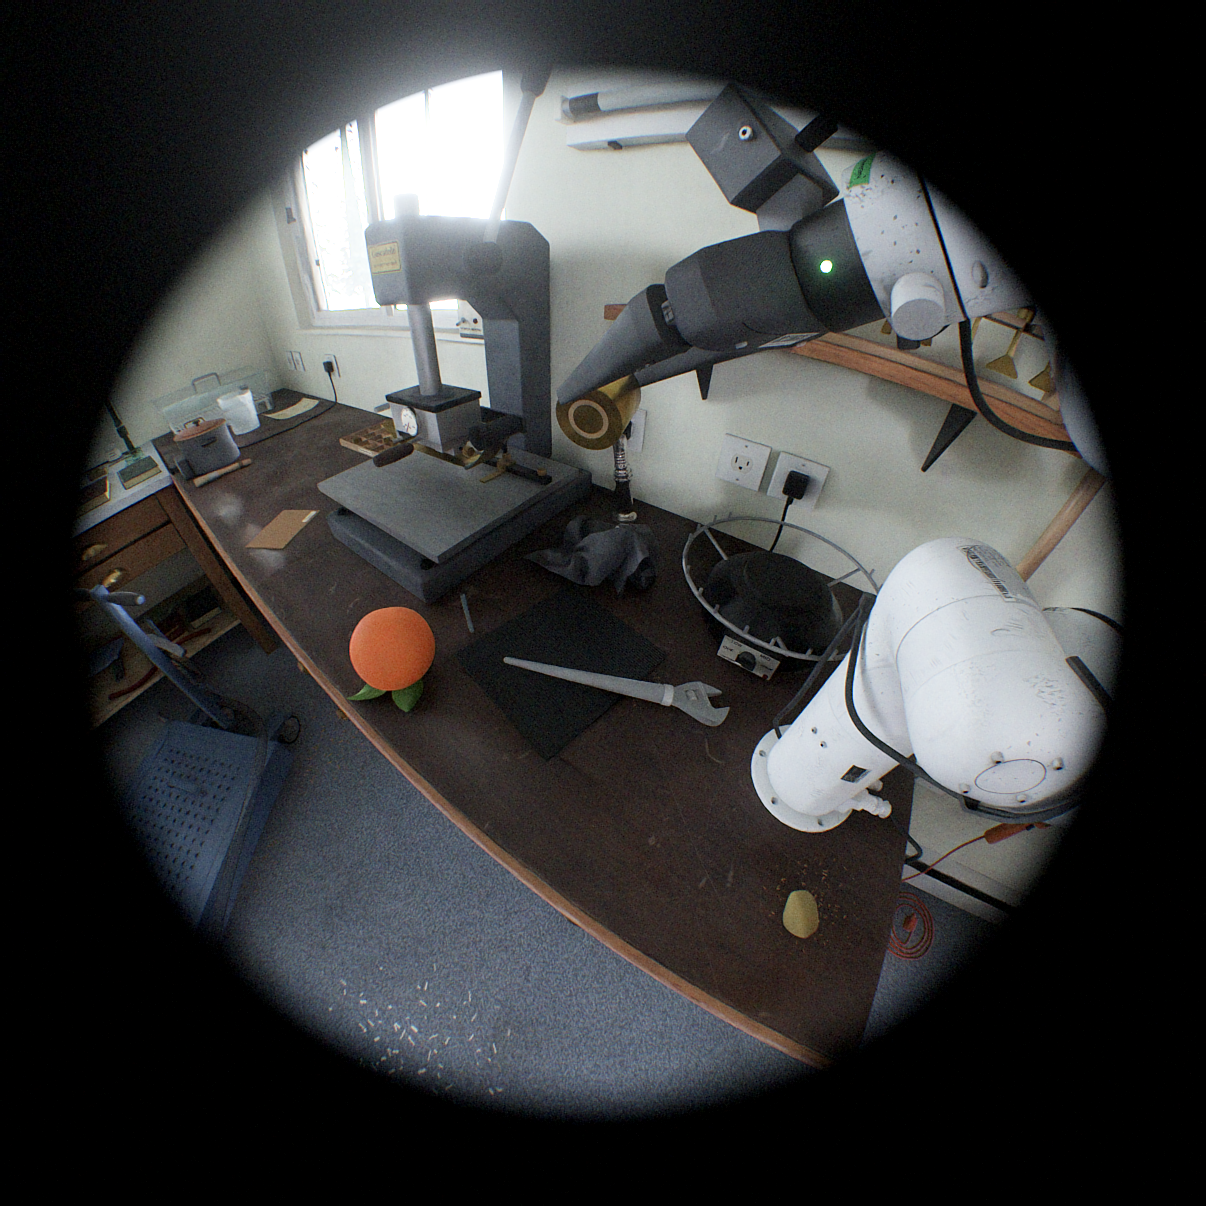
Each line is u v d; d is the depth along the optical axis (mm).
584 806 380
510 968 833
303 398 1368
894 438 493
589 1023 747
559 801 383
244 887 868
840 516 607
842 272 123
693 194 447
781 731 437
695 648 539
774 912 305
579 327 677
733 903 313
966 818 751
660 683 495
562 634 543
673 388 651
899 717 250
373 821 1081
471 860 1031
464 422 592
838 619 497
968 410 350
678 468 737
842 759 294
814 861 338
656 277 551
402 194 378
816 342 376
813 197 131
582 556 596
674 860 343
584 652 522
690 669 513
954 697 156
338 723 1313
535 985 807
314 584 598
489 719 447
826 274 127
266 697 1355
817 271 129
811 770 328
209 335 1216
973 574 189
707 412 642
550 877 329
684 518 785
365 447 978
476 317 651
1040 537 409
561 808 377
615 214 518
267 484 857
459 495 624
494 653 513
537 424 763
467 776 395
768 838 357
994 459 422
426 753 410
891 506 547
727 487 701
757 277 134
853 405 504
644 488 809
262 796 965
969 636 166
